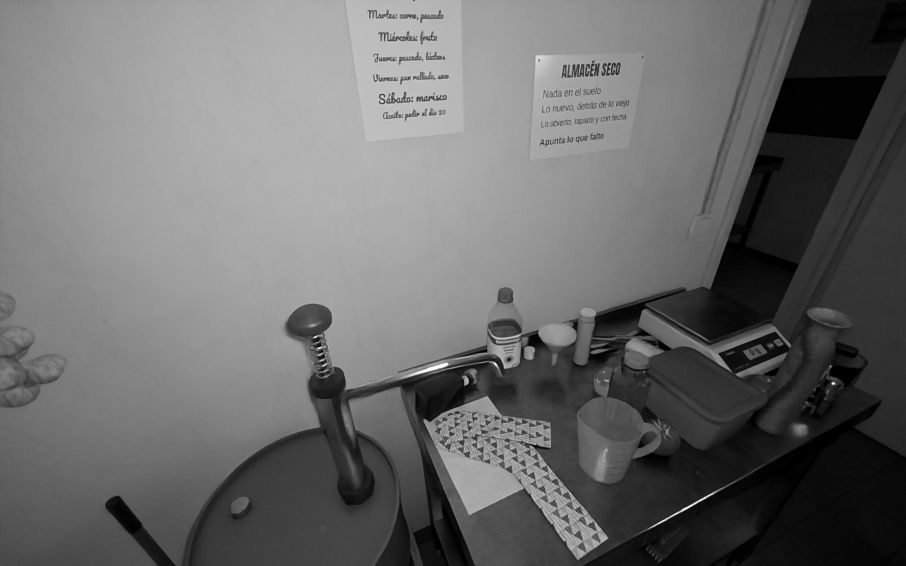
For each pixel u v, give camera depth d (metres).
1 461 0.732
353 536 0.679
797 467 1.044
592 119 0.883
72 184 0.587
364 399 1.012
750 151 1.130
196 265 0.707
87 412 0.752
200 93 0.597
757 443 0.808
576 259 1.078
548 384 0.990
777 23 0.971
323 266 0.802
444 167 0.805
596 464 0.781
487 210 0.893
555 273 1.072
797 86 2.931
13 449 0.730
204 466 0.914
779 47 1.007
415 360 1.019
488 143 0.818
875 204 1.564
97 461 0.806
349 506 0.728
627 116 0.917
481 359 0.658
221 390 0.841
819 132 2.871
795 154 3.039
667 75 0.915
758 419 0.844
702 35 0.902
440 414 0.916
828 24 2.693
